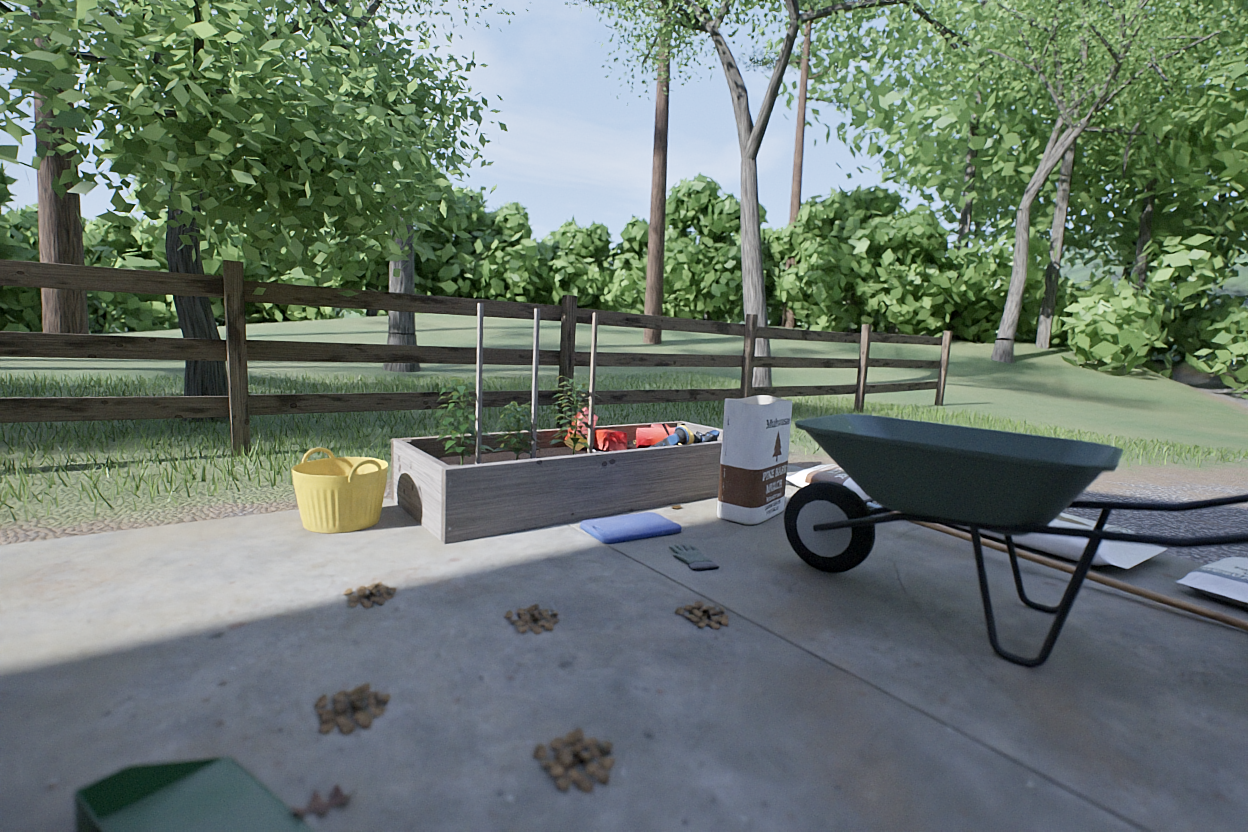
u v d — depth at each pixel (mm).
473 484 2292
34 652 1404
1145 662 1616
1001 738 1262
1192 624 1872
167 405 3514
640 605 1813
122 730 1154
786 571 2149
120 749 1103
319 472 2514
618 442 3103
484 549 2220
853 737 1241
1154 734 1302
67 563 1913
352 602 1720
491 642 1552
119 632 1511
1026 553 2277
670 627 1682
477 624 1645
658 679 1420
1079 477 1455
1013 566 1943
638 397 5752
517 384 8763
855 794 1081
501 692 1337
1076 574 1476
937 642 1672
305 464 2452
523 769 1103
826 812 1036
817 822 1013
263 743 1138
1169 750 1250
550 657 1494
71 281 3190
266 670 1377
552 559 2153
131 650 1432
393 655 1467
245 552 2077
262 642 1497
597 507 2683
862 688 1424
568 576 2007
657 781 1089
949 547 2511
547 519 2525
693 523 2670
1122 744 1262
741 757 1164
